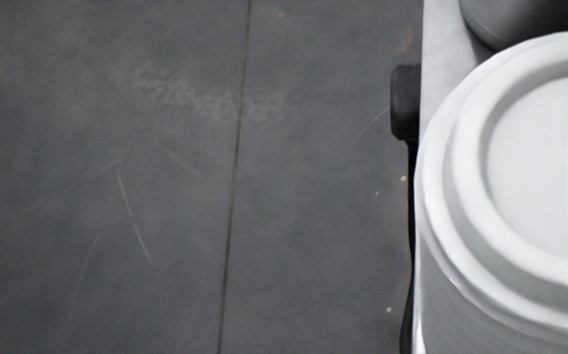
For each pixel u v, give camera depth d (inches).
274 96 64.08
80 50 65.85
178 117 64.04
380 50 64.60
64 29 66.38
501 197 17.14
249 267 60.84
